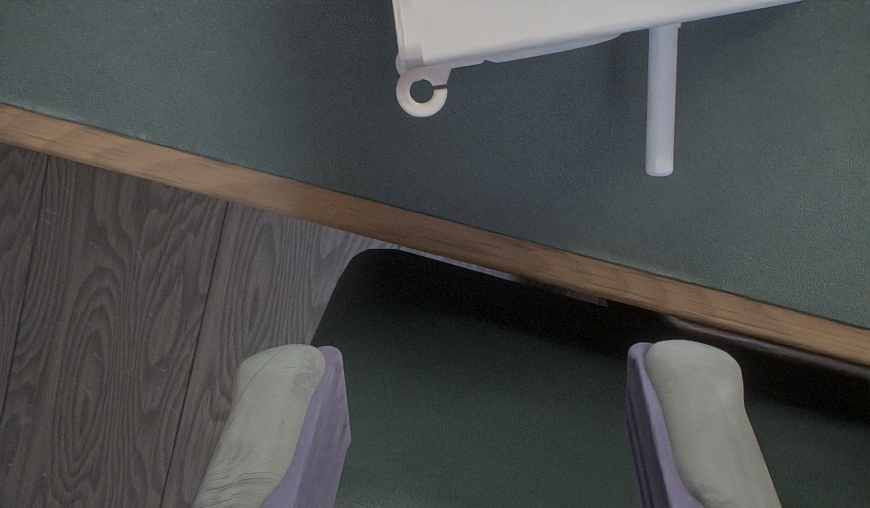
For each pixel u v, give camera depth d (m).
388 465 0.282
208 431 1.197
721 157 0.373
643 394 0.131
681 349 0.135
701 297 0.386
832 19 0.361
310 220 0.383
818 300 0.384
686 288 0.386
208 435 1.198
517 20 0.236
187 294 1.159
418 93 0.369
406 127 0.372
